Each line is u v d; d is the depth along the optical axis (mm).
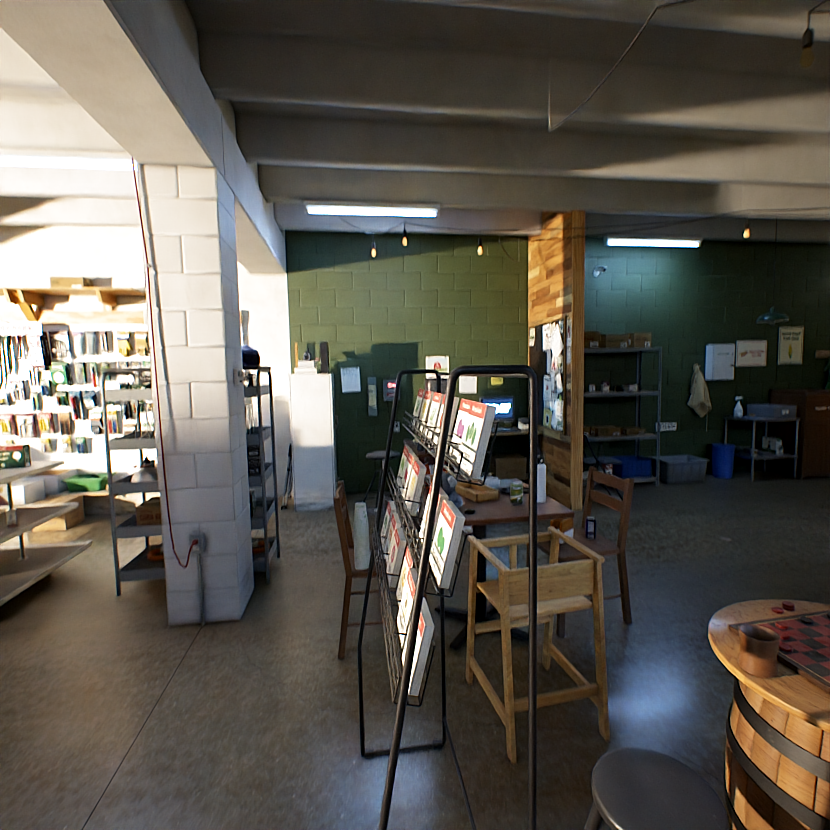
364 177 4292
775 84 3024
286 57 2604
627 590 2698
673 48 2756
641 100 2921
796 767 1092
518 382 5982
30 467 3308
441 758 1801
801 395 6035
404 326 5720
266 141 3394
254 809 1603
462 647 2525
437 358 5808
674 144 3823
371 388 5707
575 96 2860
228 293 2812
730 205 4841
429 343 5779
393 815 1572
